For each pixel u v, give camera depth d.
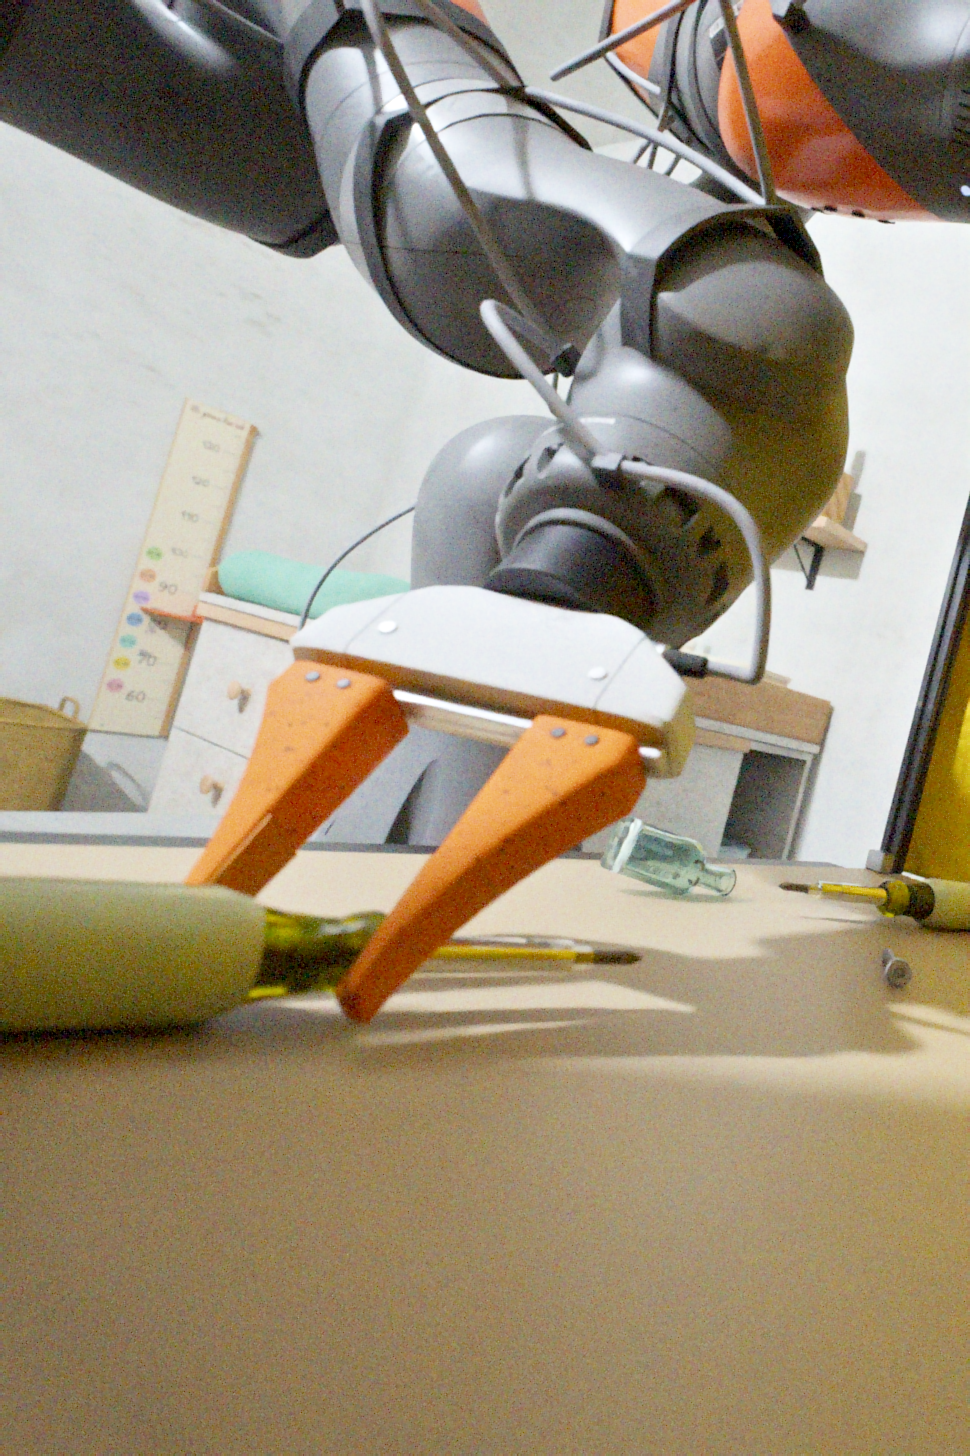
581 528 0.330
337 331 2.583
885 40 0.402
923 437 1.877
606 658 0.296
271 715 0.270
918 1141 0.252
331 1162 0.174
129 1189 0.153
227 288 2.342
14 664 2.130
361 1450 0.115
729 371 0.358
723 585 0.367
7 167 1.964
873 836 1.780
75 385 2.127
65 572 2.176
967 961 0.514
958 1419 0.147
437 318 0.447
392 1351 0.132
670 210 0.371
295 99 0.458
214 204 0.518
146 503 2.284
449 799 0.763
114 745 2.323
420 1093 0.209
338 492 2.670
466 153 0.414
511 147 0.415
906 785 0.825
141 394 2.234
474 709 0.289
